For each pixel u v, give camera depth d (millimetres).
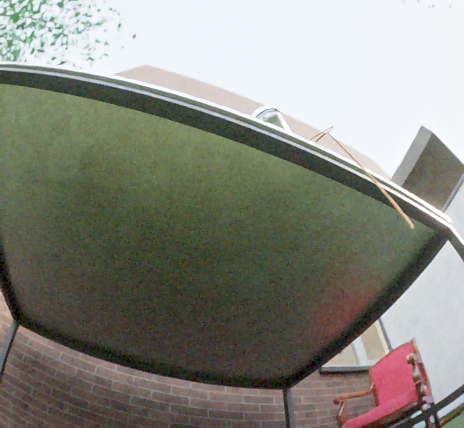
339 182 643
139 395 1220
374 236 794
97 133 598
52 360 1129
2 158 604
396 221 764
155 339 1091
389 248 827
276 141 586
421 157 2555
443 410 1154
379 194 663
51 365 1101
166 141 620
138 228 757
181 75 9687
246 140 584
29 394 871
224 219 745
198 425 1190
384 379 1491
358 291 943
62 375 1091
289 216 744
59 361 1149
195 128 606
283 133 615
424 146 2482
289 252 817
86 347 1158
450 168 2614
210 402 1345
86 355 1271
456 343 1447
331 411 1491
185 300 932
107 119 580
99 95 510
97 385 1155
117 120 584
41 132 579
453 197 1988
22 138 580
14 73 439
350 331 1099
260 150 598
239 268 848
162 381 1353
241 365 1241
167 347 1130
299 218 749
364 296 964
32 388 914
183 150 635
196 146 630
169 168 659
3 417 612
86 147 615
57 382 1039
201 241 785
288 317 1007
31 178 651
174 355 1175
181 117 551
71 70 500
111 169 653
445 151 2491
